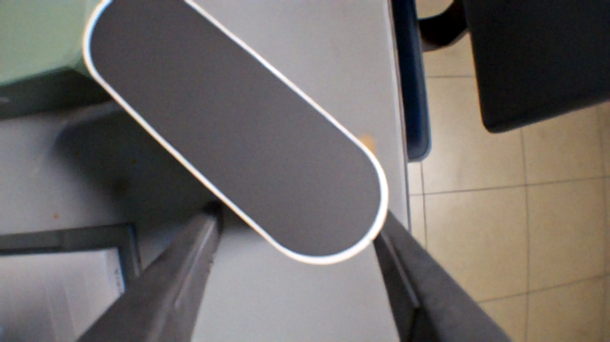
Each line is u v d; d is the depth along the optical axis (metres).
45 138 0.247
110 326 0.071
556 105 0.319
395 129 0.250
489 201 1.050
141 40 0.119
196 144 0.117
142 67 0.118
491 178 1.053
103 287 0.205
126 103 0.118
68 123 0.248
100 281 0.206
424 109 0.632
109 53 0.118
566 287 1.037
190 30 0.119
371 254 0.246
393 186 0.248
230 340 0.241
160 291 0.085
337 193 0.117
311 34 0.253
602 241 1.046
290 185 0.117
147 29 0.119
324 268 0.245
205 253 0.113
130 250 0.232
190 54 0.119
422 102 0.632
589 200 1.053
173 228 0.245
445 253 1.040
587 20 0.247
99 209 0.245
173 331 0.082
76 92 0.219
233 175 0.117
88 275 0.206
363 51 0.253
